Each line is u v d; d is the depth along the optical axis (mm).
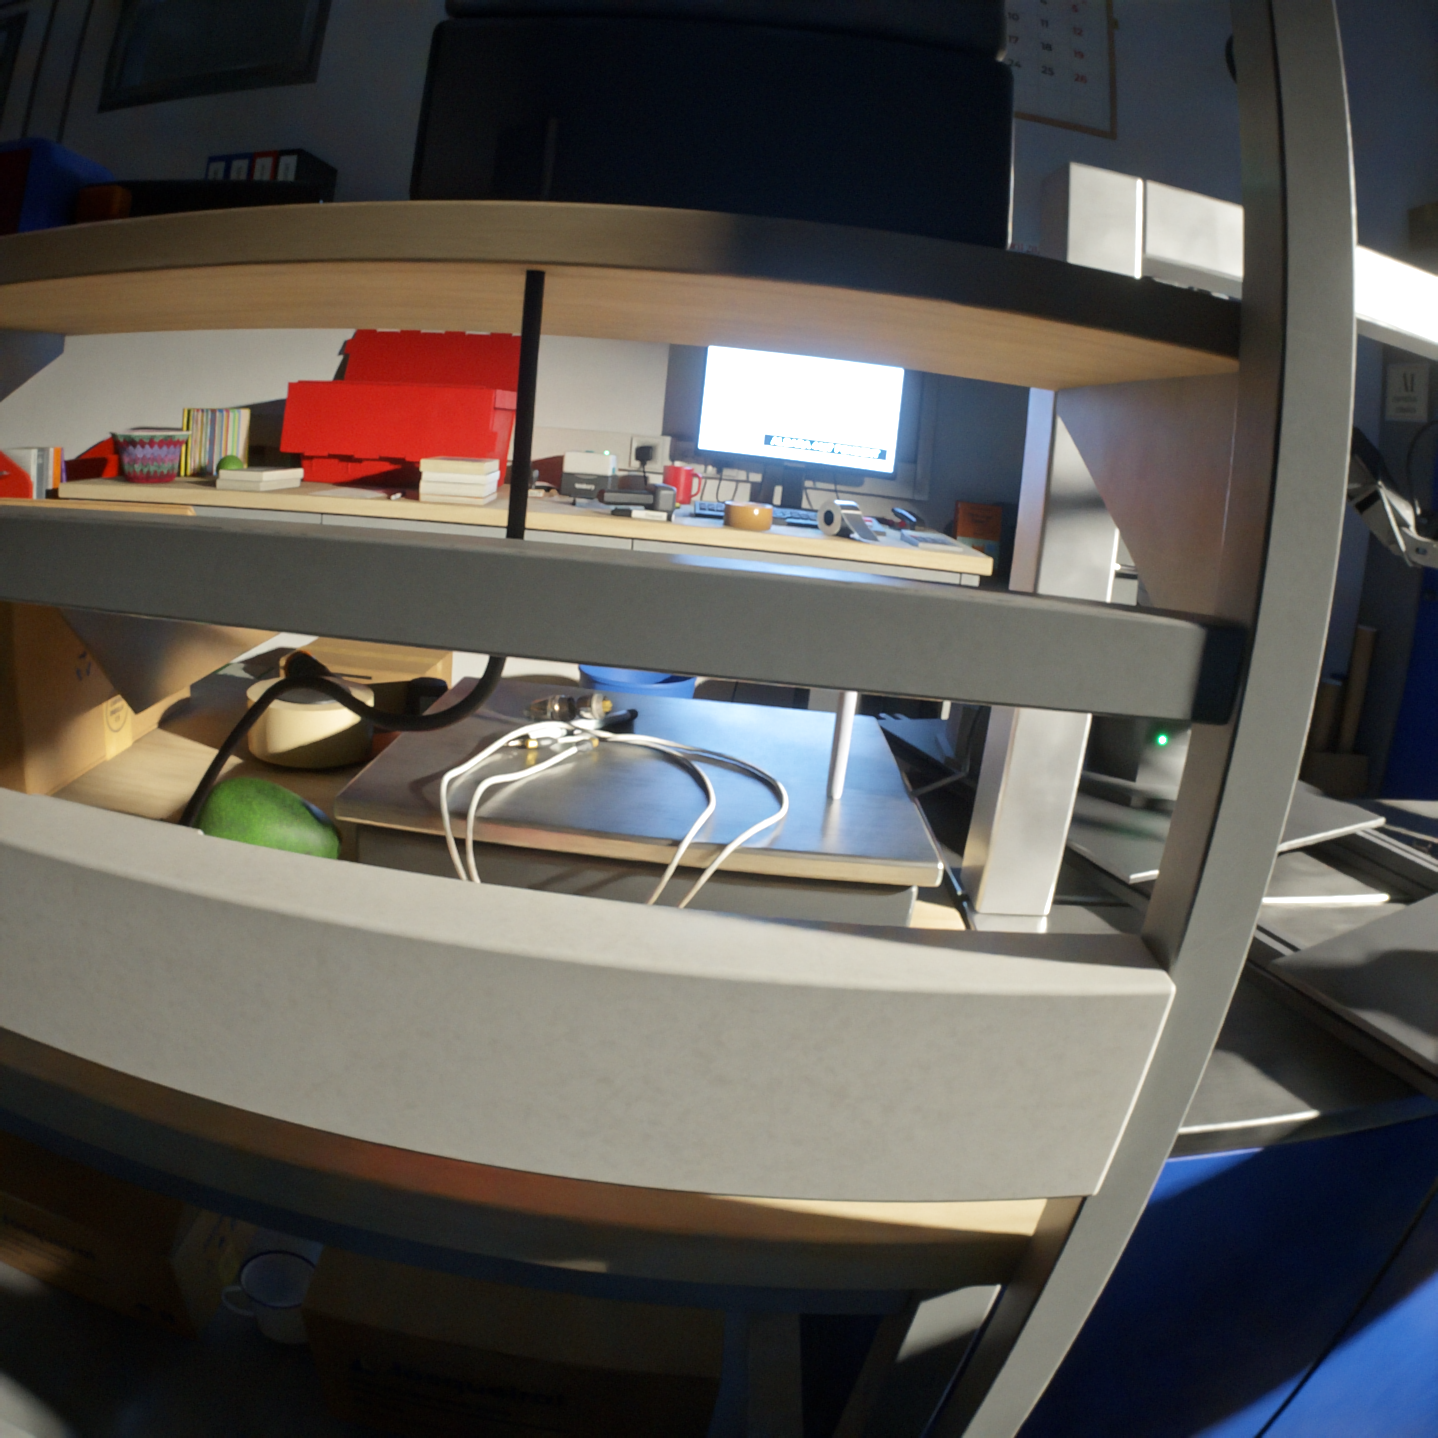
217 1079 300
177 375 2903
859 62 273
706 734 778
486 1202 354
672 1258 352
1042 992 272
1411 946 504
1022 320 281
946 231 282
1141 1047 274
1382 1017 424
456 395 2401
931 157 278
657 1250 351
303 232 283
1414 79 2359
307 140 2730
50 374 2928
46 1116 368
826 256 275
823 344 445
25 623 624
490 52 279
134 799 695
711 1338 695
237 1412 685
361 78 2681
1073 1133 282
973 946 298
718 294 316
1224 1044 478
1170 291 268
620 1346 682
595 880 589
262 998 291
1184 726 794
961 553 2097
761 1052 281
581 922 299
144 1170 402
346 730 811
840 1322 795
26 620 625
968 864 688
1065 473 591
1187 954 278
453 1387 680
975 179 278
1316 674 258
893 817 632
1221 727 271
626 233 278
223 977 291
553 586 272
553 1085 289
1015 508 2730
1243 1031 490
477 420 2401
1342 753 2590
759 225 275
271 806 575
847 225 285
